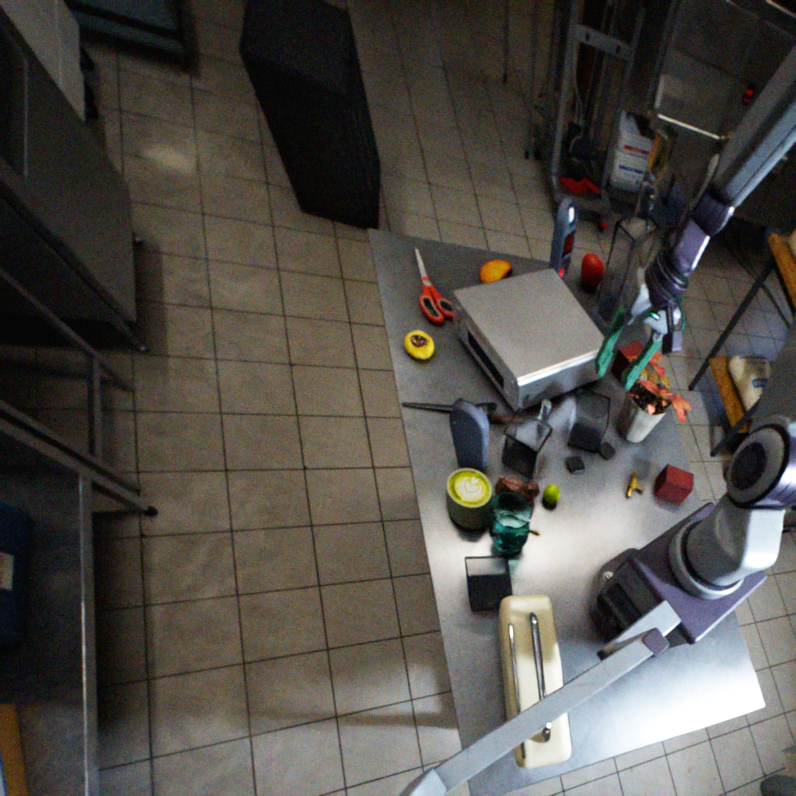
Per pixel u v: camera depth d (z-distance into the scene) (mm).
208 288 1430
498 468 638
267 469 1348
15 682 855
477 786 513
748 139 301
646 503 720
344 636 1298
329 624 1293
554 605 611
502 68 2291
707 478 2025
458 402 488
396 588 1389
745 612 1889
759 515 341
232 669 1179
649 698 626
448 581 566
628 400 660
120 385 1263
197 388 1336
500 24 2388
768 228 2842
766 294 2622
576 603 624
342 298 1596
